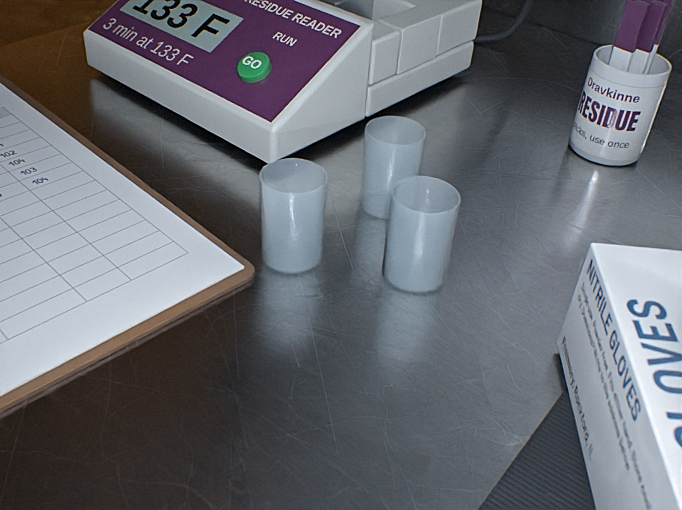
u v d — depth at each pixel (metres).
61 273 0.363
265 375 0.324
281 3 0.494
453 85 0.575
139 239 0.388
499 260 0.401
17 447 0.287
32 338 0.327
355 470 0.288
